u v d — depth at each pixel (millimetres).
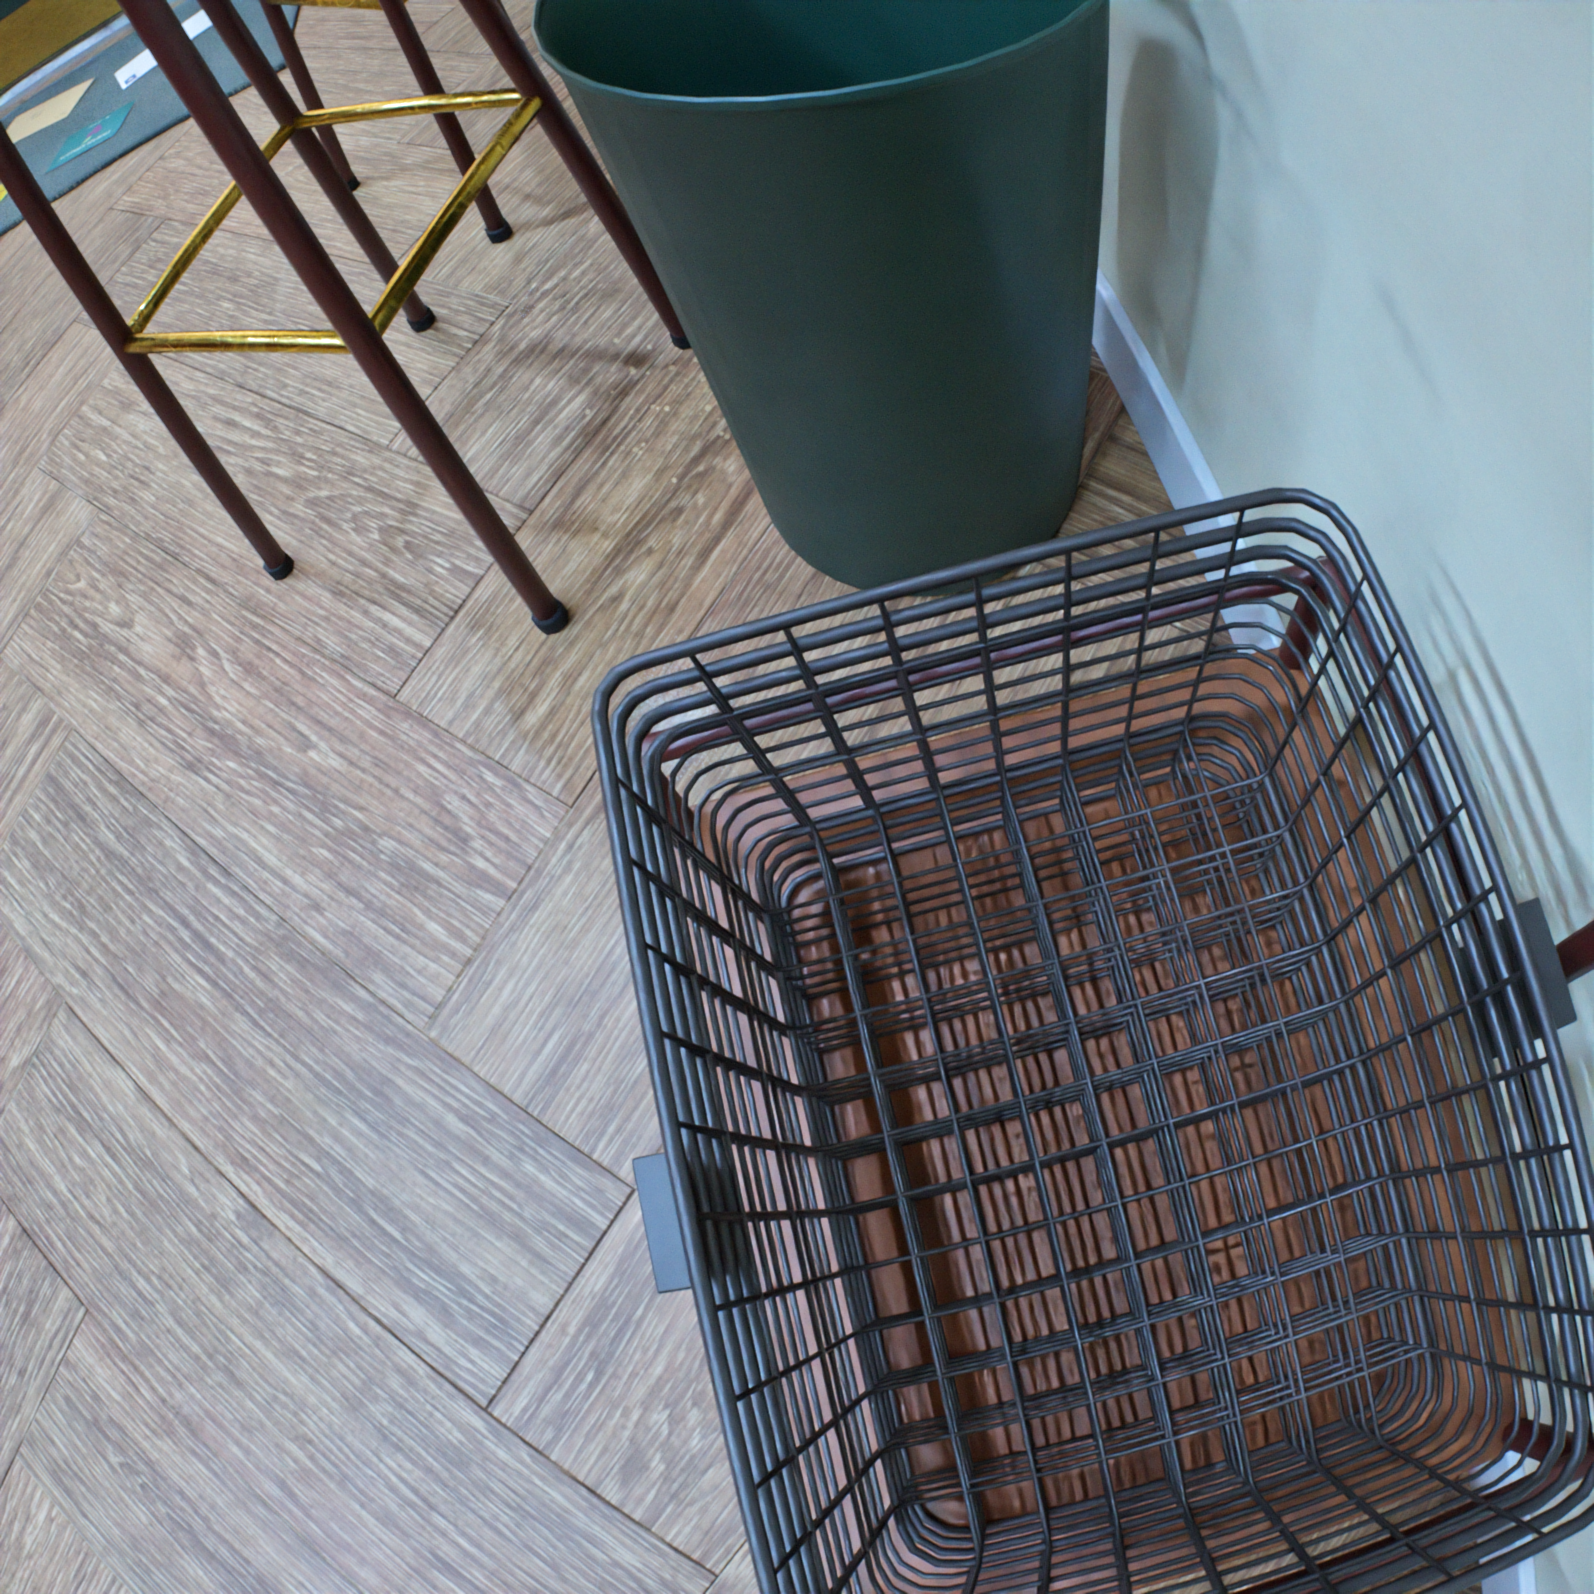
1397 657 476
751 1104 404
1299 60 353
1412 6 263
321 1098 708
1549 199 246
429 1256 658
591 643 786
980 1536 375
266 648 850
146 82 1367
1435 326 346
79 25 1529
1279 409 525
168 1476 629
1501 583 362
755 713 414
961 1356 435
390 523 867
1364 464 450
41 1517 629
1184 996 435
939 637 390
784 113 377
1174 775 502
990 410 568
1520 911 290
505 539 713
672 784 415
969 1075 479
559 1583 568
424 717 795
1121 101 563
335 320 538
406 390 594
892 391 541
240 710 834
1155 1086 425
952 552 690
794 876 526
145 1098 735
